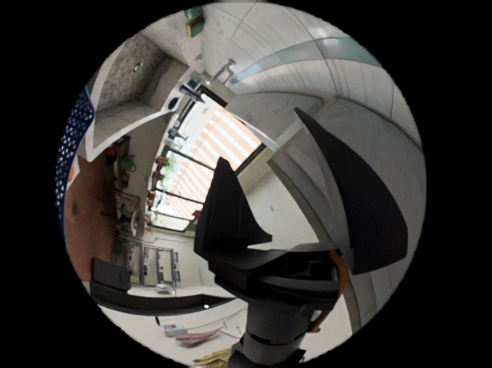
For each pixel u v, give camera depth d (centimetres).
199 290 158.7
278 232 153.1
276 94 37.1
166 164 119.4
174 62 28.3
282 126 28.4
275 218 166.1
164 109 56.9
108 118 14.3
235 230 8.5
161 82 36.1
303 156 17.6
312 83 17.0
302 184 17.6
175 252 263.3
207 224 6.8
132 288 70.9
